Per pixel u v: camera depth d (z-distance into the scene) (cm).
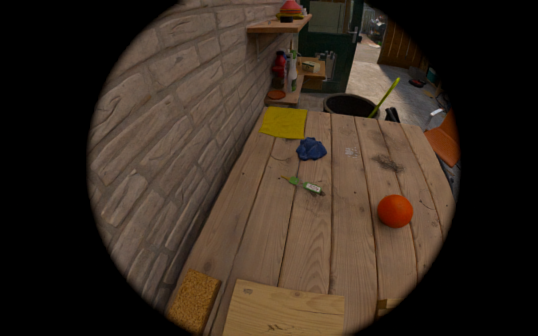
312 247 32.3
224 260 31.0
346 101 106.3
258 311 23.9
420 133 56.5
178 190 37.8
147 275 29.7
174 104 32.5
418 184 41.2
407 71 417.4
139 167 26.8
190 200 42.8
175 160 35.5
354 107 106.8
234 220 36.7
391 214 30.3
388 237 32.6
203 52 37.6
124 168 23.9
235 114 62.2
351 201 39.0
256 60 74.3
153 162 29.7
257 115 88.5
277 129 59.1
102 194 20.3
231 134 61.7
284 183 43.2
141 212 27.8
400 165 46.1
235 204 39.4
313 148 47.7
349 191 40.9
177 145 35.5
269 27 55.5
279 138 55.9
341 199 39.5
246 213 37.7
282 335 21.3
